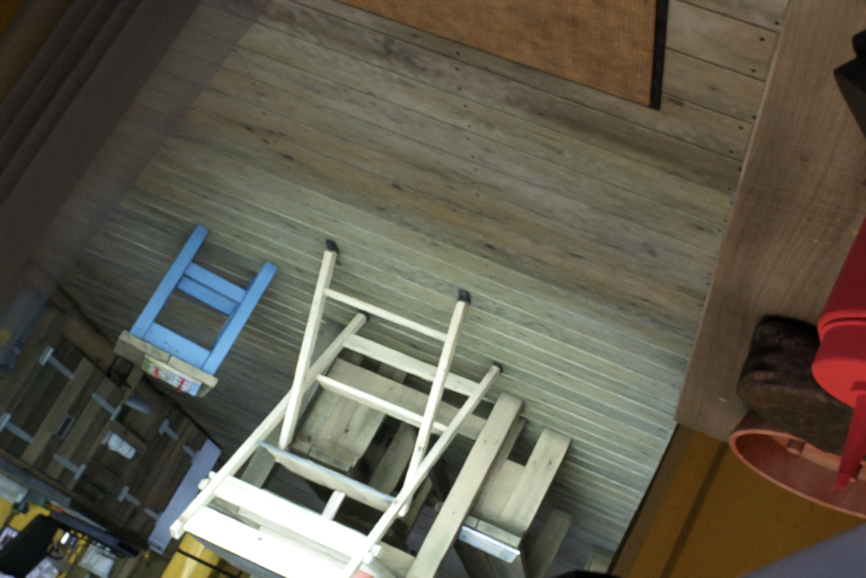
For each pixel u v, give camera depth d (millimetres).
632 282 2978
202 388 4156
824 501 1061
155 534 8715
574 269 3063
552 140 2500
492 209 2949
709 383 1026
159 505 8499
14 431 6378
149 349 4004
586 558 6665
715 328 915
